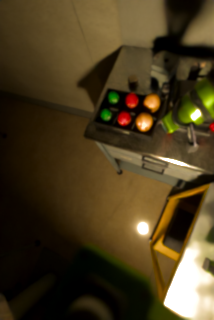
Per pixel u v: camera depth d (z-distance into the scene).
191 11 0.546
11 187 1.772
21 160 1.834
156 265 0.749
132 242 1.384
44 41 0.947
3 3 0.805
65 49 0.946
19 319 0.977
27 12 0.804
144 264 1.325
